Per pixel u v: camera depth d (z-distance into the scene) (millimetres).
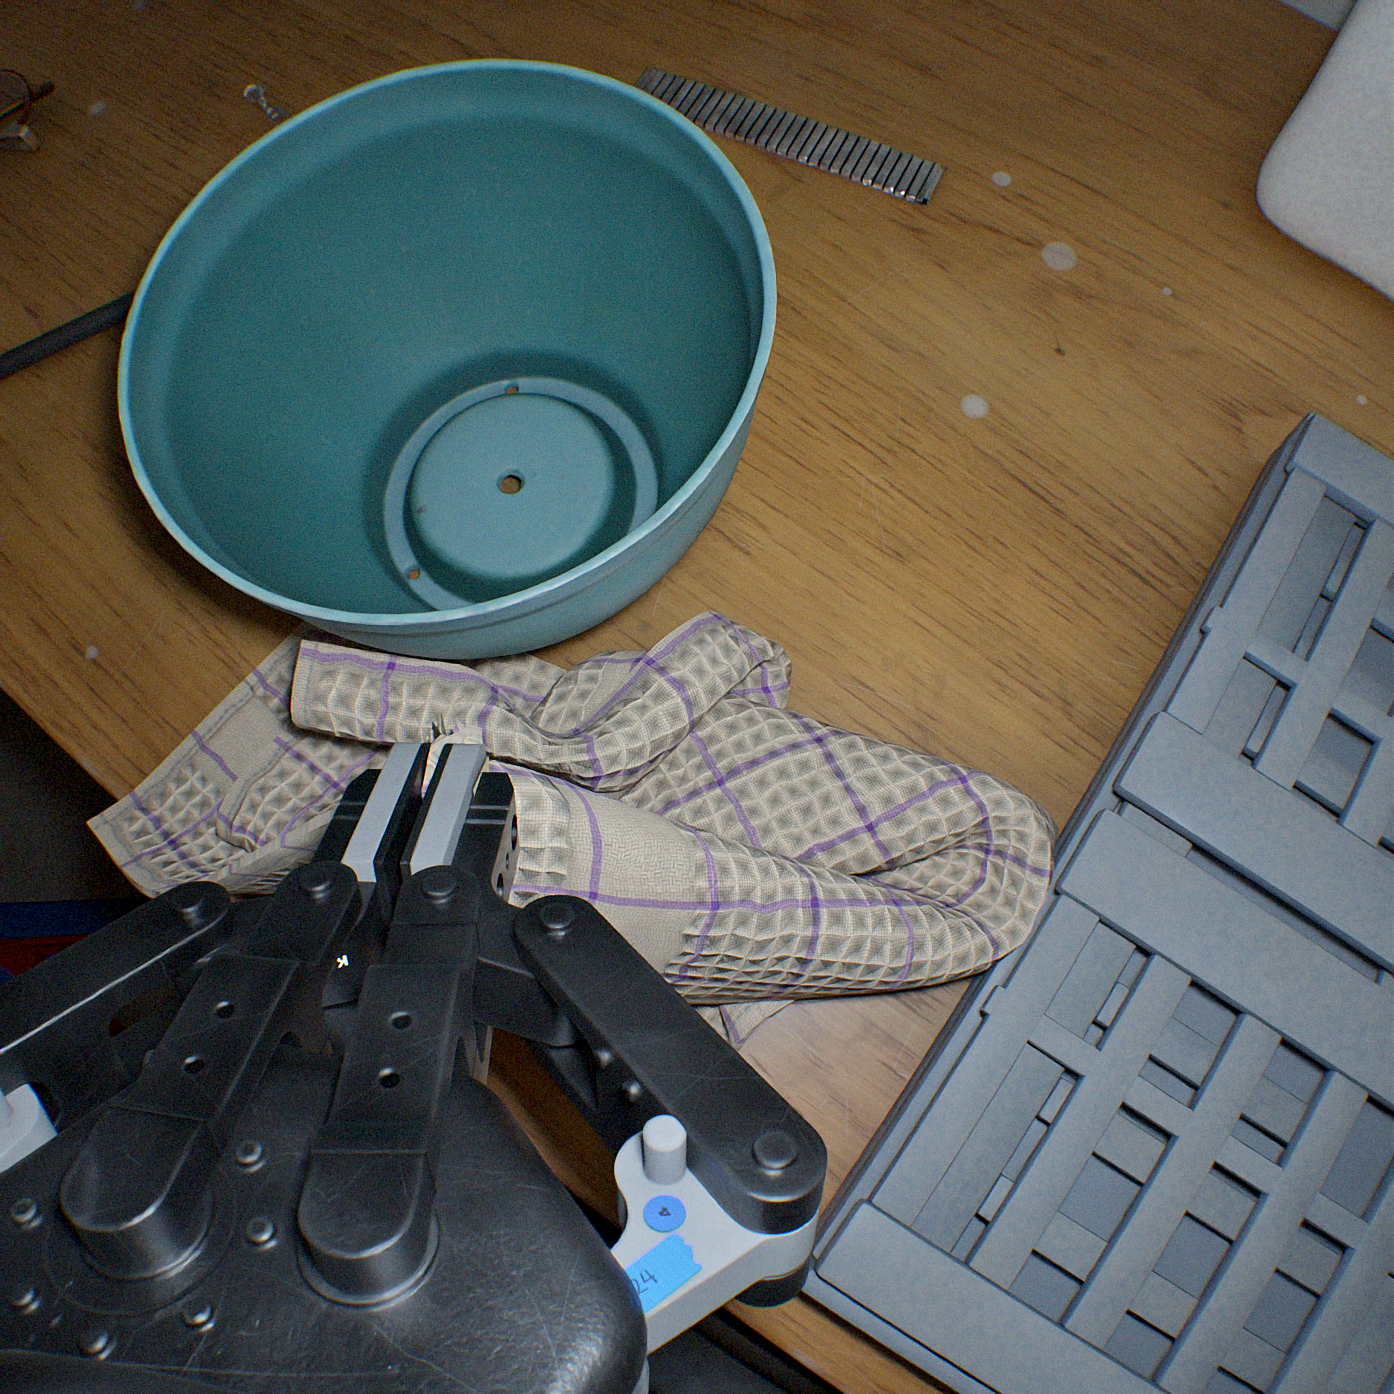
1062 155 371
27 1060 124
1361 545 285
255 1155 110
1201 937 256
